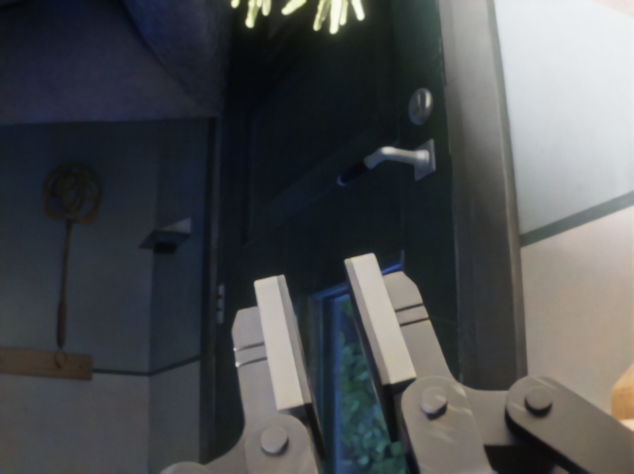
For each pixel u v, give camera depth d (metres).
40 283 2.240
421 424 0.129
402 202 1.037
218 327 1.720
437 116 0.978
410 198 1.019
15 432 2.087
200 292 1.885
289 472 0.126
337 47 1.302
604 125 0.698
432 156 0.973
